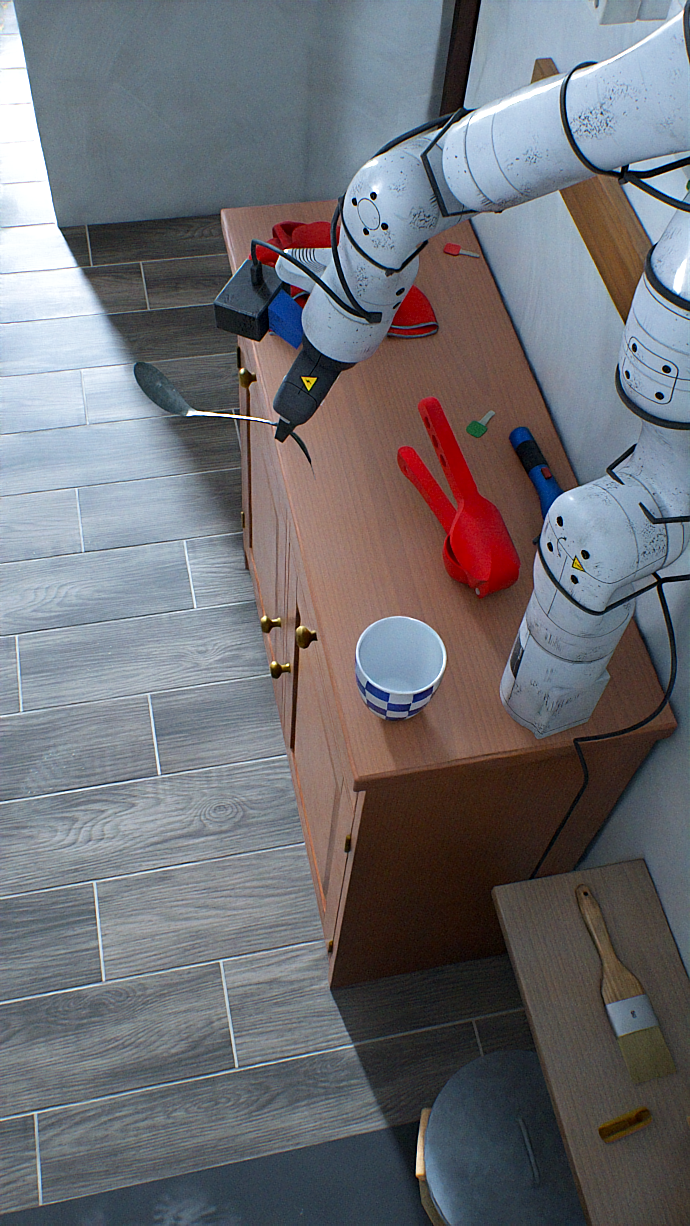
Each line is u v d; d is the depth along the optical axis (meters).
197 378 2.569
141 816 1.982
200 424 2.493
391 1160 1.702
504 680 1.159
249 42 2.527
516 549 1.287
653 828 1.298
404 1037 1.803
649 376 0.771
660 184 1.064
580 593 0.945
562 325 1.345
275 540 1.683
